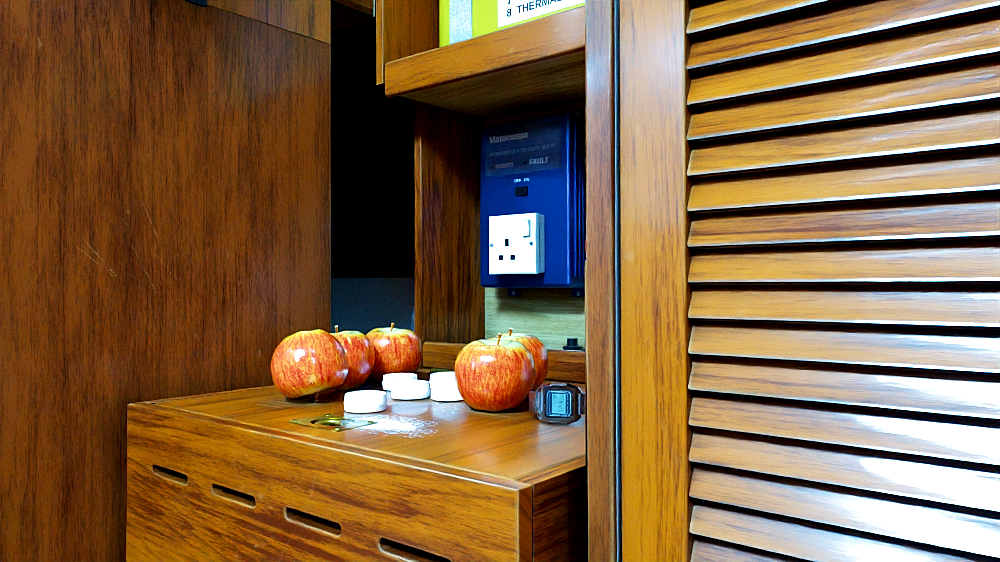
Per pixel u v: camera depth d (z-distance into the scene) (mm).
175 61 832
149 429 726
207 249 860
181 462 685
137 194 797
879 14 364
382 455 521
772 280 393
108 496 771
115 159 780
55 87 735
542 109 1116
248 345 901
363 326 1453
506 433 597
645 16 440
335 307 1533
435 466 489
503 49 882
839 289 378
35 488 718
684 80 425
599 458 450
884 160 366
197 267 850
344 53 1560
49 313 729
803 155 384
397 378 837
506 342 719
